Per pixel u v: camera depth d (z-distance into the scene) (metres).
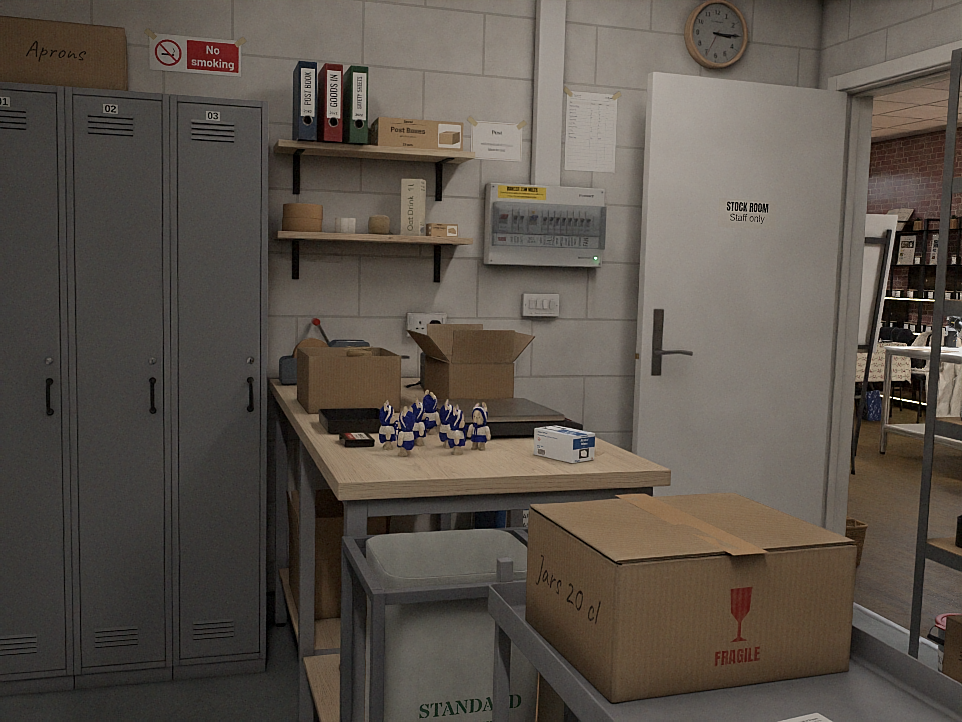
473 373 2.734
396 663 1.563
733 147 3.616
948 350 6.931
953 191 2.641
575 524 1.213
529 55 3.573
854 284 3.913
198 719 2.738
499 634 1.380
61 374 2.796
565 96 3.630
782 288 3.750
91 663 2.903
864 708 1.086
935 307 2.705
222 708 2.810
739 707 1.081
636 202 3.759
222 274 2.899
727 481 3.758
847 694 1.121
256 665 3.060
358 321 3.489
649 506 1.315
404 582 1.537
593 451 2.076
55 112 2.721
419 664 1.558
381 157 3.396
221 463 2.955
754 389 3.756
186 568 2.956
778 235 3.720
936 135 9.790
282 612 3.450
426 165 3.503
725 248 3.649
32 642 2.847
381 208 3.471
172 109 2.810
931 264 9.525
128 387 2.853
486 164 3.568
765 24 3.843
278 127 3.339
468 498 1.900
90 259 2.787
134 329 2.842
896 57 3.502
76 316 2.792
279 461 3.392
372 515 1.846
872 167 10.717
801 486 3.875
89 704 2.811
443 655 1.567
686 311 3.622
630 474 1.976
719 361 3.691
